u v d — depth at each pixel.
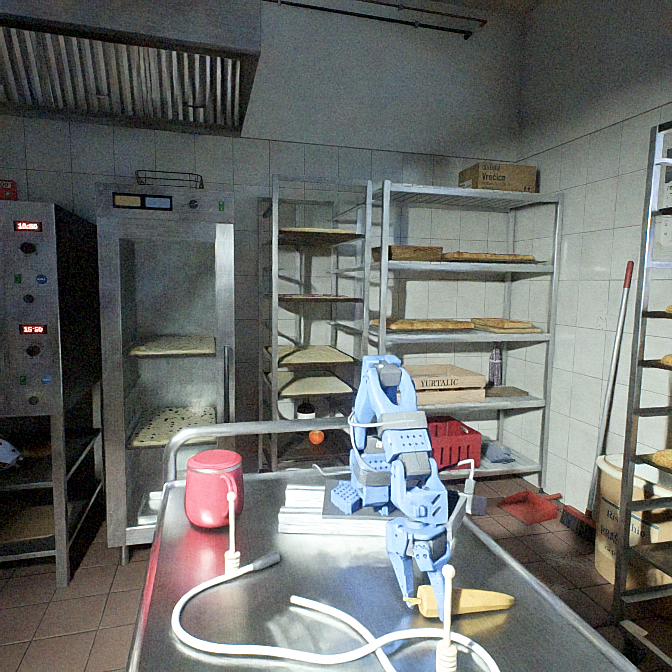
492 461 2.873
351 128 2.836
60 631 1.704
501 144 3.093
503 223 3.157
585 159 2.567
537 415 2.956
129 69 2.323
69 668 1.547
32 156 2.439
